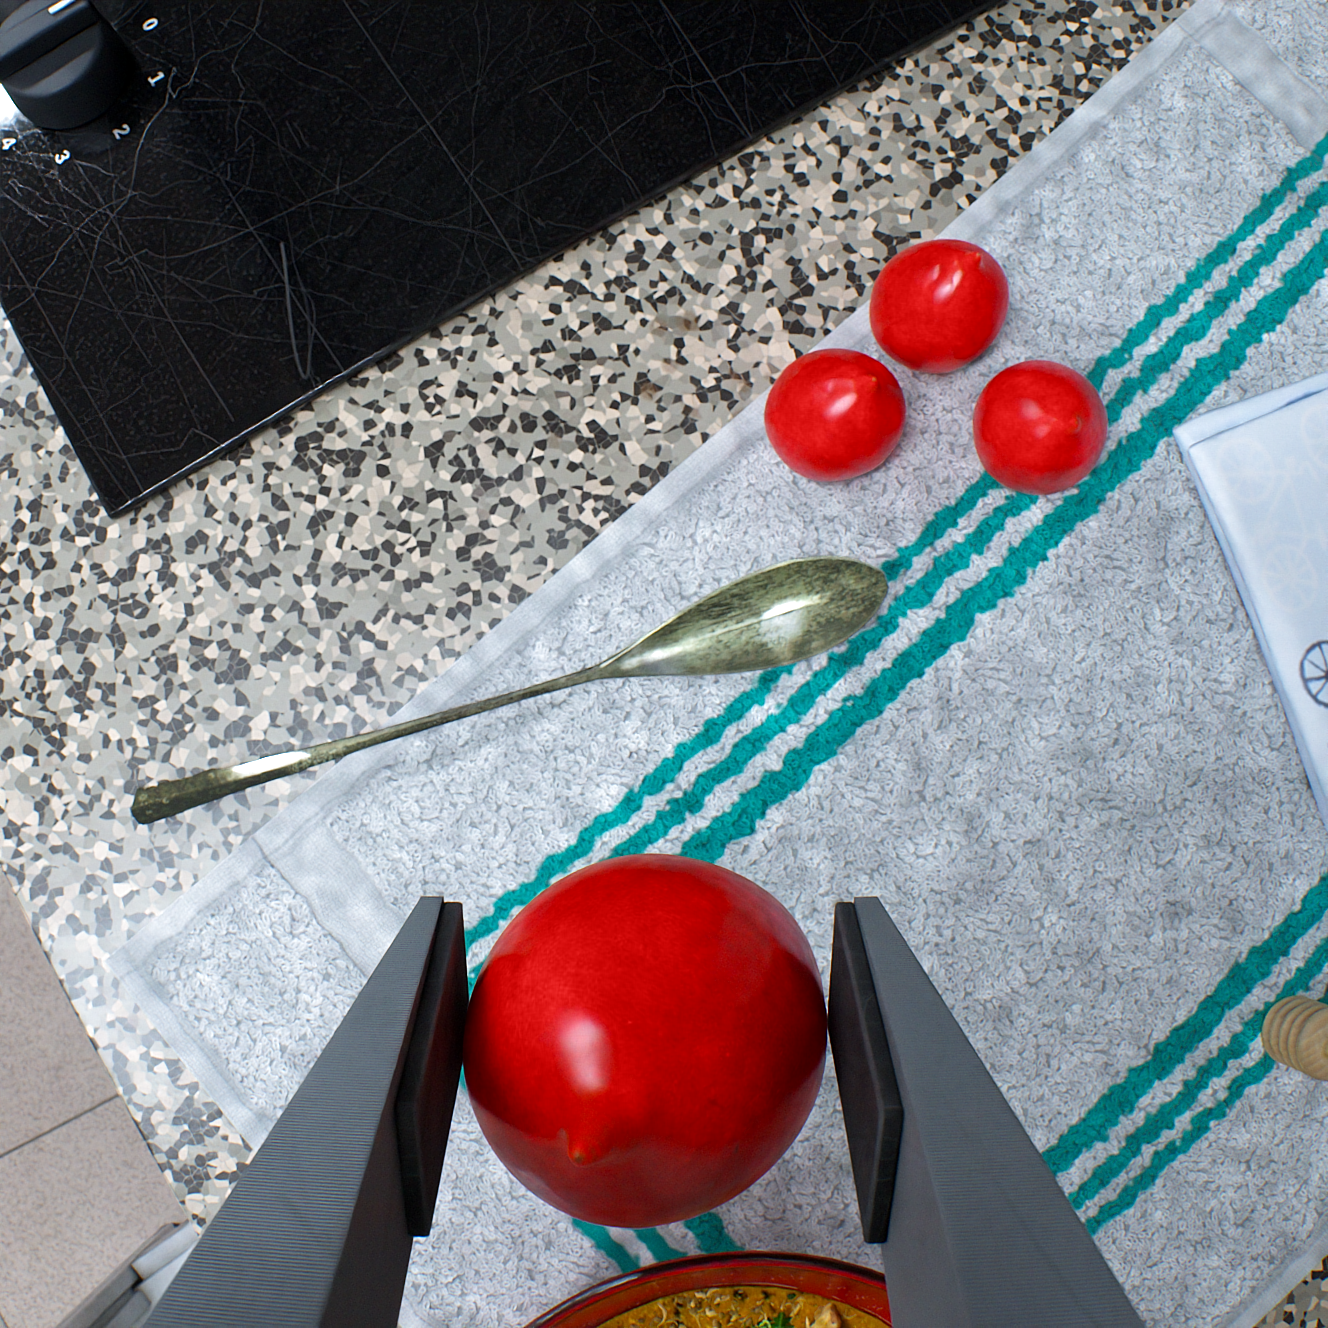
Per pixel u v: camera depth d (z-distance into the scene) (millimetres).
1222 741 351
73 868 387
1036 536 368
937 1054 106
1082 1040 341
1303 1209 323
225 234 412
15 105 420
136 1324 1070
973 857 354
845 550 374
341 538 396
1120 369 374
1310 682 333
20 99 410
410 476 397
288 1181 96
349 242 407
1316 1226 321
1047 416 333
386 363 404
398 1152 110
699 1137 115
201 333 407
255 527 399
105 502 400
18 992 1276
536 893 366
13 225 422
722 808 365
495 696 378
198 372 404
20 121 429
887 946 123
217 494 403
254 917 374
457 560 391
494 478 394
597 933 126
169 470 400
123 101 426
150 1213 1220
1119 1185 332
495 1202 351
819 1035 128
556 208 401
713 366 393
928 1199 92
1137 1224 329
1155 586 362
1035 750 358
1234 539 343
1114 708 357
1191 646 357
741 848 362
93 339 411
